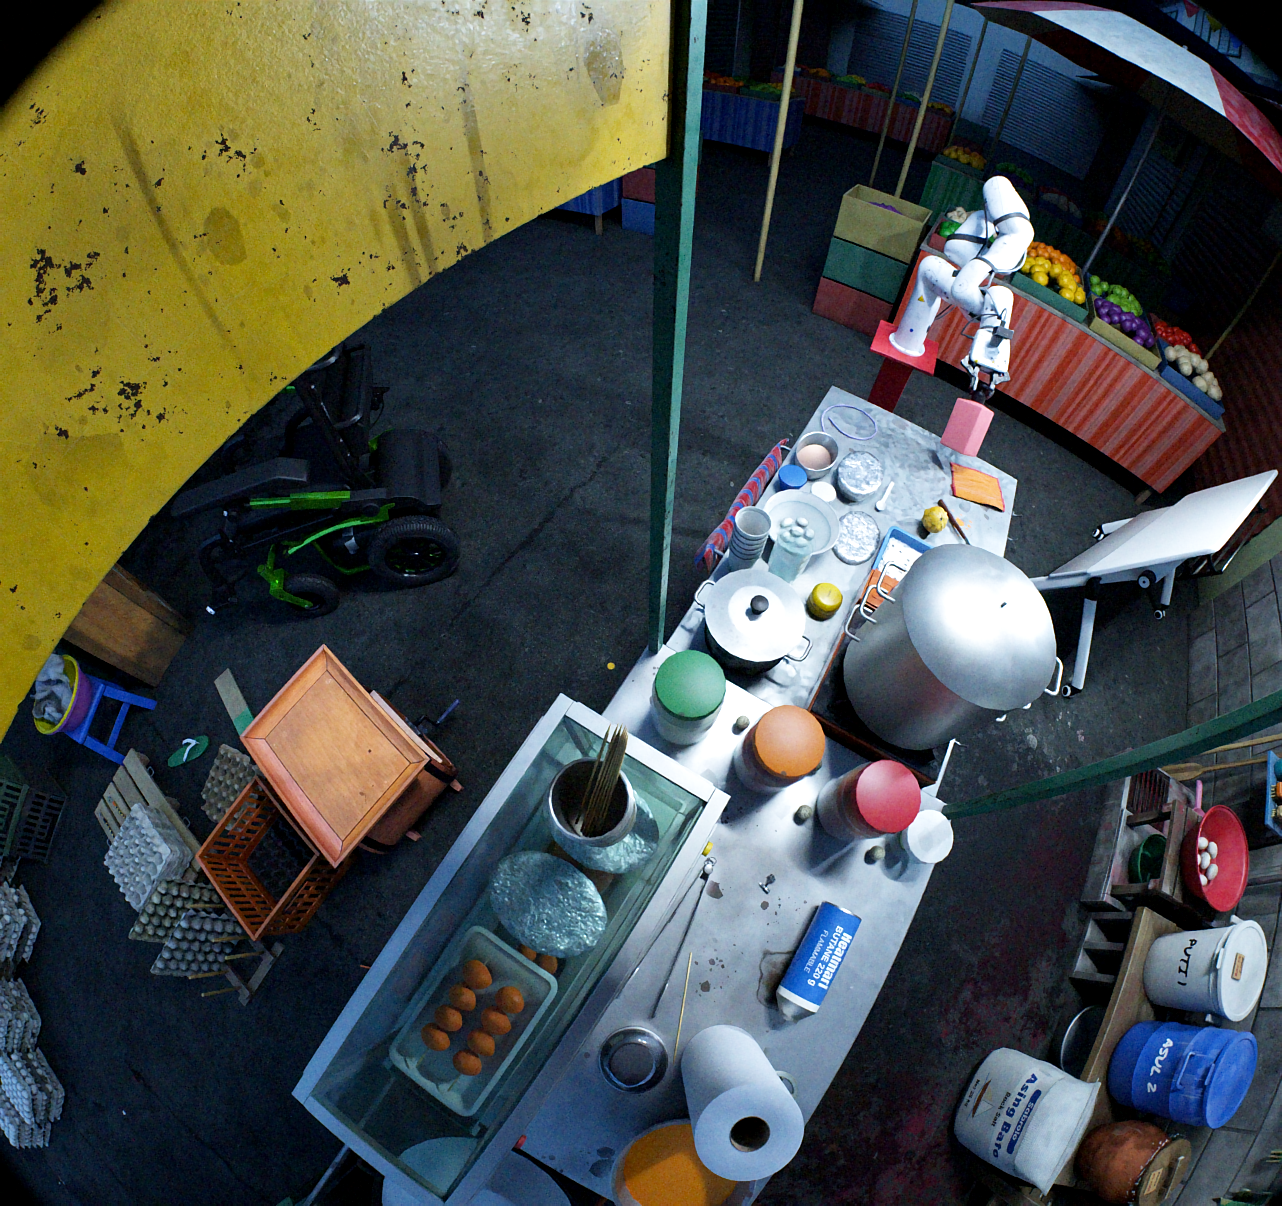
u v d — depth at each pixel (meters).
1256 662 1.359
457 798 1.599
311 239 0.112
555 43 0.126
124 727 1.635
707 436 2.306
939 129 4.585
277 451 1.447
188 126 0.059
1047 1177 0.697
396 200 0.127
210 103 0.060
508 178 0.158
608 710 0.854
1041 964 1.337
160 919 1.124
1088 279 1.928
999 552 1.087
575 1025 0.403
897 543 1.076
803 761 0.655
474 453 2.253
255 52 0.058
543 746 0.521
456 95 0.116
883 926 0.704
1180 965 0.907
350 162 0.105
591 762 0.414
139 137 0.050
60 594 0.091
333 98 0.086
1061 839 1.525
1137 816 1.387
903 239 2.179
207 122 0.063
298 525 1.460
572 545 2.029
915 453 1.216
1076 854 1.497
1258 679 1.320
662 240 0.280
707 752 0.826
